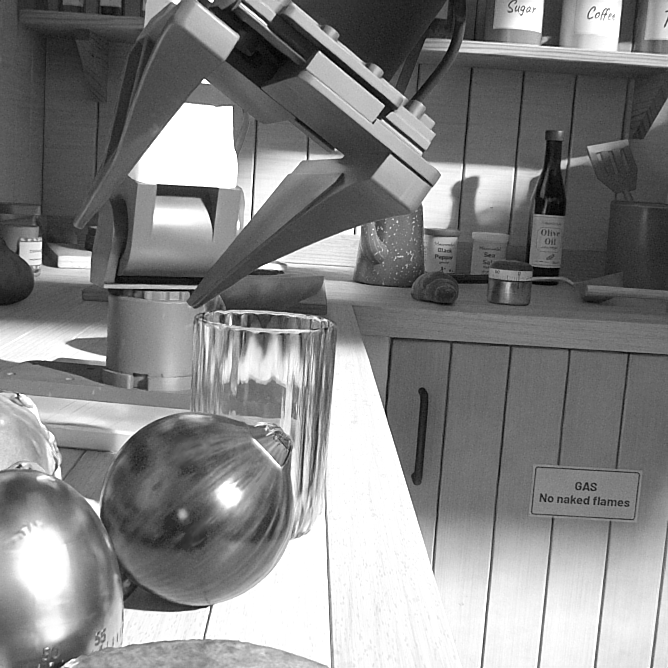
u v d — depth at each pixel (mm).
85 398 700
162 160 648
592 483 1495
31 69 1866
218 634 396
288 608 424
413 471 1488
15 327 1059
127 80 430
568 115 1988
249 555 393
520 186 2007
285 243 415
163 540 385
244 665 288
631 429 1485
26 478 303
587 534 1507
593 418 1482
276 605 426
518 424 1481
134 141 394
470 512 1499
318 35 353
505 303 1546
